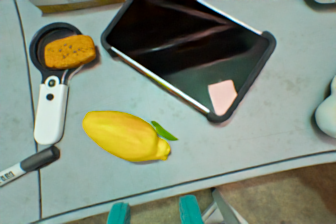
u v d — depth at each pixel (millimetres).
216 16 283
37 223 289
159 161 289
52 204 291
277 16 313
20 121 318
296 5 313
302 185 1080
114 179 290
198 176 280
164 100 304
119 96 312
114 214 123
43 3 327
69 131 309
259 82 297
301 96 288
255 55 268
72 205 288
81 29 339
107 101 312
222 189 1109
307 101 286
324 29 303
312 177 1083
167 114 300
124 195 285
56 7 337
